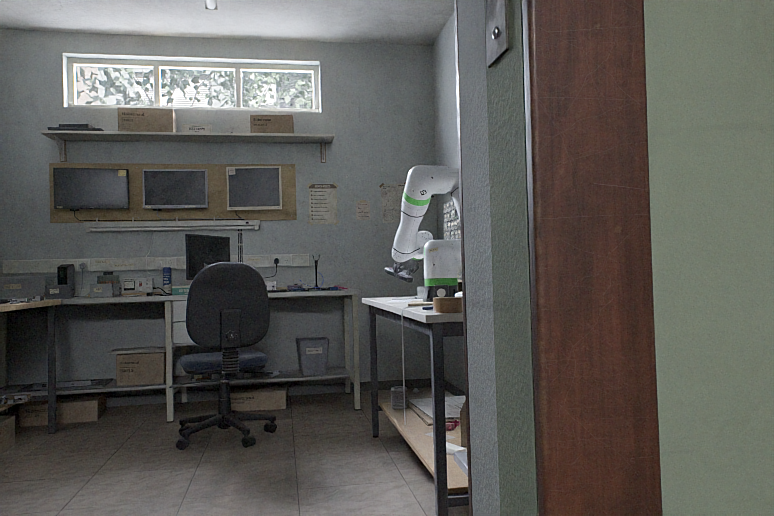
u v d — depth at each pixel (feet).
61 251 15.144
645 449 1.121
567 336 1.104
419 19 15.017
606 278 1.118
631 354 1.122
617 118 1.129
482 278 1.395
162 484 9.298
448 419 9.838
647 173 1.137
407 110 16.581
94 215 15.226
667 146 1.186
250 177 15.342
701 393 1.184
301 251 16.046
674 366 1.177
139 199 15.398
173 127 14.973
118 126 14.716
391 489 8.774
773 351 1.210
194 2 13.804
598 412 1.109
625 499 1.113
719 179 1.202
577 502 1.099
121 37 15.488
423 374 16.468
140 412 14.392
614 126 1.128
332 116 16.261
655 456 1.124
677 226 1.186
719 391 1.190
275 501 8.443
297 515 7.930
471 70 1.440
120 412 14.469
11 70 15.077
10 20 14.582
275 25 15.150
